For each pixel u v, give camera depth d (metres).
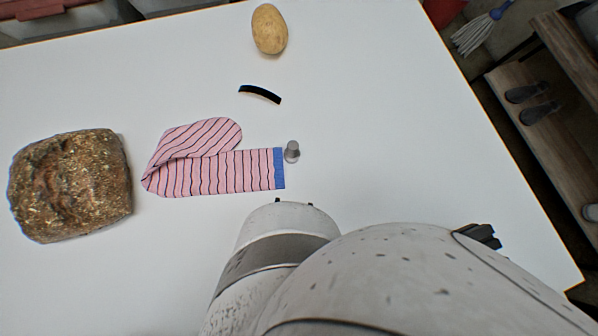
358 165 0.409
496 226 0.399
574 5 0.884
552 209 1.171
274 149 0.397
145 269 0.340
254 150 0.393
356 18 0.500
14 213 0.282
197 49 0.448
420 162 0.420
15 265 0.329
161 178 0.369
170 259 0.346
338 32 0.486
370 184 0.402
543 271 0.384
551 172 1.064
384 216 0.389
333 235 0.134
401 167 0.415
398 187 0.404
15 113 0.388
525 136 1.111
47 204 0.279
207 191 0.369
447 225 0.393
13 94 0.396
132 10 0.857
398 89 0.459
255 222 0.135
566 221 1.160
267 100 0.430
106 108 0.402
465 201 0.407
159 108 0.410
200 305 0.333
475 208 0.405
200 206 0.370
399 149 0.424
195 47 0.449
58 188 0.290
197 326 0.326
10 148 0.372
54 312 0.318
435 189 0.408
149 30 0.452
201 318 0.329
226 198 0.377
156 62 0.434
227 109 0.419
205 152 0.378
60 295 0.324
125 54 0.433
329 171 0.402
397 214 0.391
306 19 0.489
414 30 0.503
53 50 0.424
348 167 0.407
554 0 1.074
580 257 1.115
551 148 1.099
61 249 0.339
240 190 0.375
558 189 1.054
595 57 0.873
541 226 0.405
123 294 0.330
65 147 0.309
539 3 1.127
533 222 0.406
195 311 0.331
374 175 0.407
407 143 0.428
